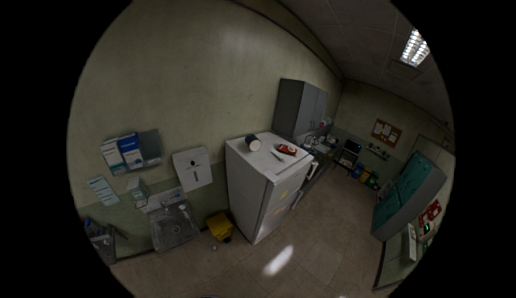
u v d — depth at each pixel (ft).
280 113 4.064
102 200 1.033
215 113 2.752
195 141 2.702
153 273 1.791
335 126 11.178
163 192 2.496
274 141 3.631
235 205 4.151
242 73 2.677
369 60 3.480
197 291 1.968
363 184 8.950
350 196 7.585
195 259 3.212
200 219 4.082
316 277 2.921
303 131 4.398
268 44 2.634
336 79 7.297
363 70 5.089
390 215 3.579
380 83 5.479
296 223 5.674
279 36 2.670
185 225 2.799
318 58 4.508
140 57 1.005
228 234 4.363
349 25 1.896
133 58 0.912
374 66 3.745
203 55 1.837
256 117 3.766
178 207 2.936
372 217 5.525
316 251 4.135
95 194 0.857
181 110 2.128
